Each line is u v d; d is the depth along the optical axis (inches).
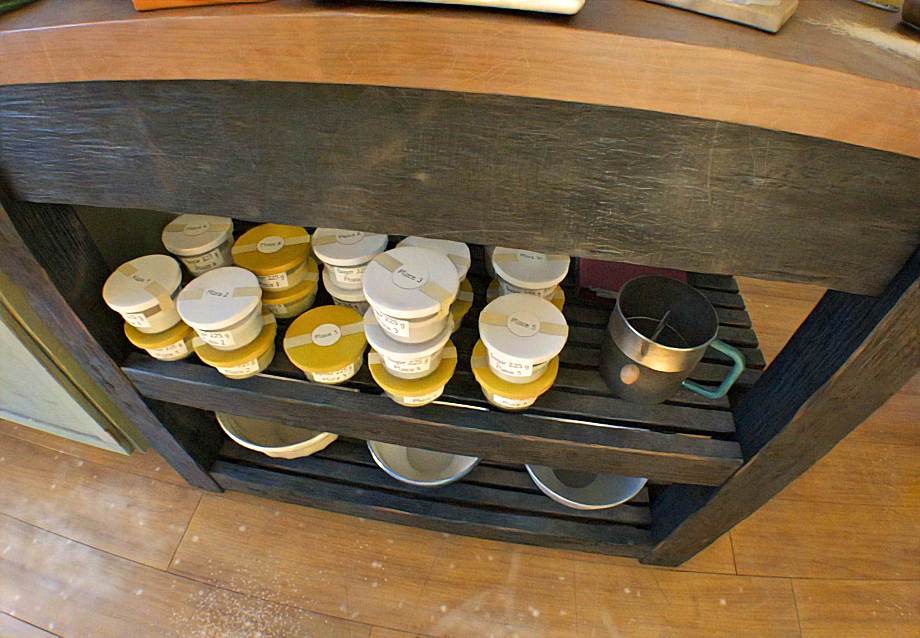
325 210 15.91
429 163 14.06
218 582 33.36
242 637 30.76
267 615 31.99
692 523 28.30
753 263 14.75
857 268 14.16
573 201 14.24
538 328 22.03
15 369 28.77
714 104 9.63
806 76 8.81
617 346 23.34
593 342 28.06
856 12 14.86
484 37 9.46
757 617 32.10
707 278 32.49
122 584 32.44
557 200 14.29
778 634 31.09
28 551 33.19
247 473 36.00
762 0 10.66
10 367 28.73
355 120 13.37
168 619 31.08
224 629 31.03
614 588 34.11
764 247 14.25
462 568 35.14
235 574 33.90
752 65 8.90
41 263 19.76
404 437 25.51
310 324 25.50
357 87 12.65
